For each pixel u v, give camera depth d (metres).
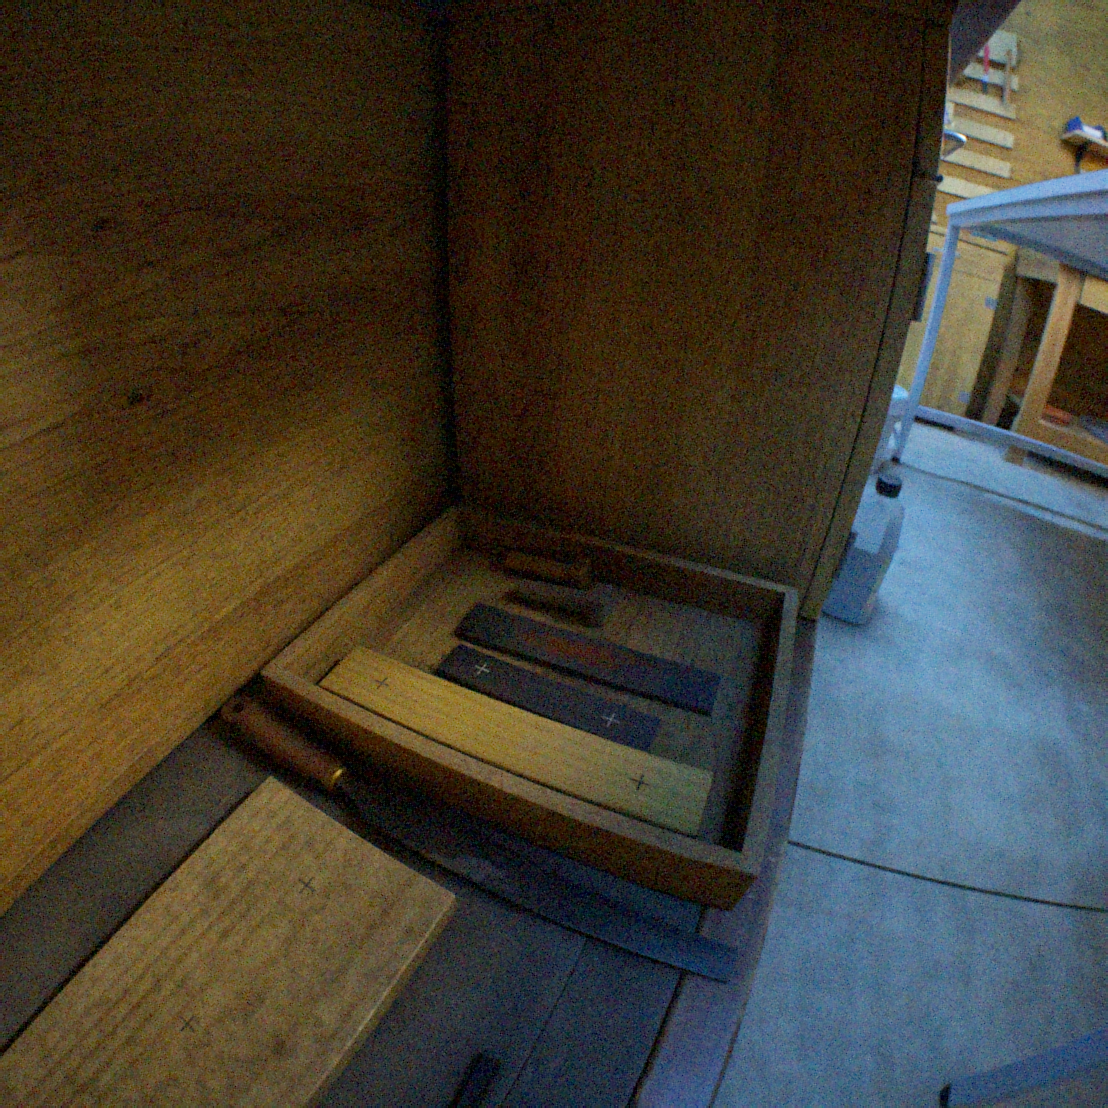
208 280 0.258
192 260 0.244
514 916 0.252
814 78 0.249
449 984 0.218
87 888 0.219
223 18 0.183
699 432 0.415
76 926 0.197
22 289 0.162
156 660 0.291
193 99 0.198
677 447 0.429
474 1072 0.176
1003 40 1.263
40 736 0.217
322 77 0.263
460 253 0.419
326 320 0.353
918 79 0.220
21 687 0.204
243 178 0.251
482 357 0.463
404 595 0.452
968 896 0.525
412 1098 0.168
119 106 0.164
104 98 0.154
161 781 0.293
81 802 0.244
